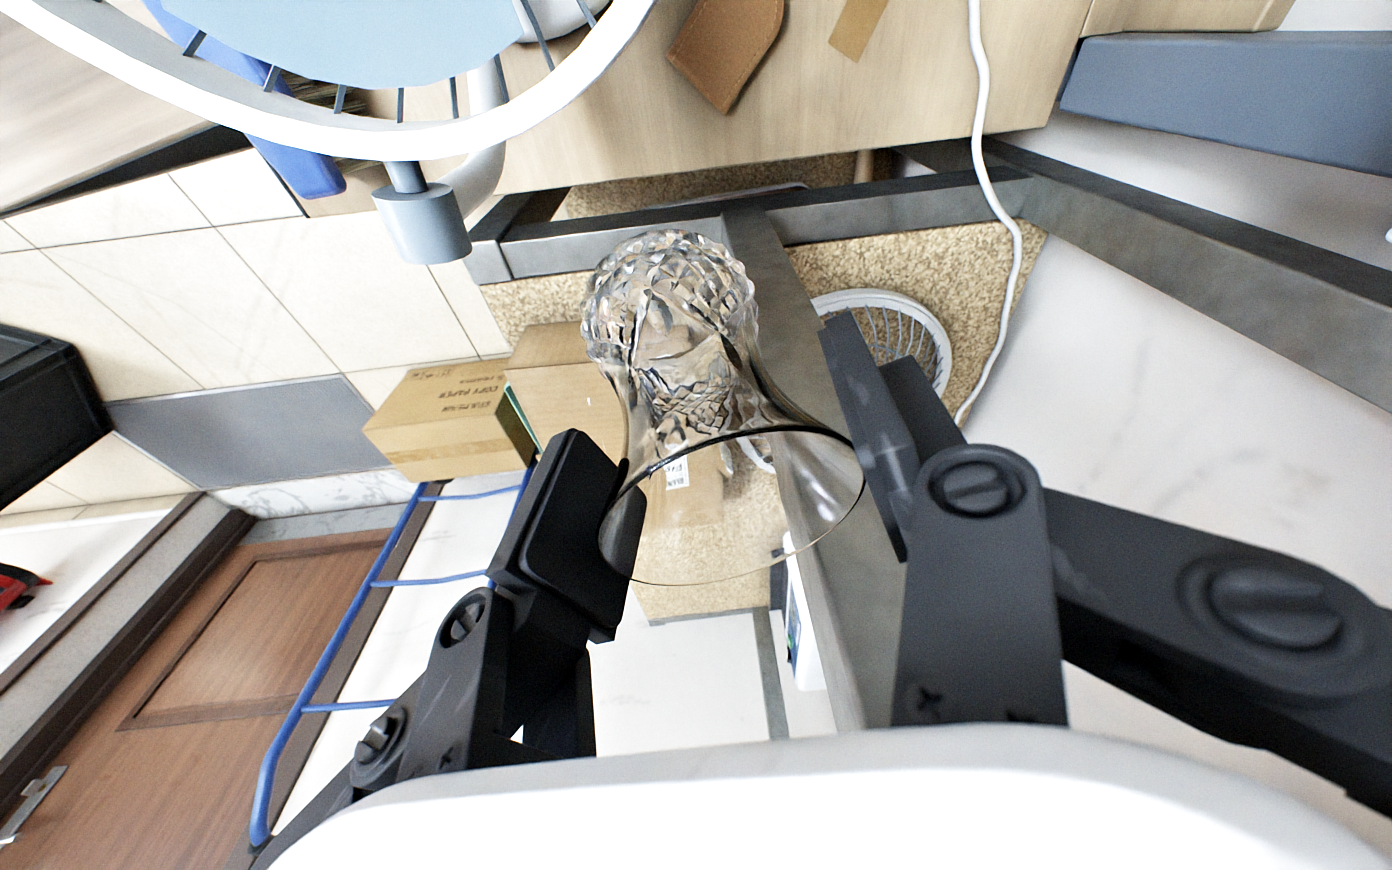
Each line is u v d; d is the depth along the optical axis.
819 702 1.001
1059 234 0.326
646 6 0.118
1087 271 0.366
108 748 1.246
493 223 0.374
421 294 1.226
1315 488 0.241
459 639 0.071
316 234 1.096
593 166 0.313
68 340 1.238
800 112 0.300
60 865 1.063
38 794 1.172
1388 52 0.163
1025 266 0.395
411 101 0.280
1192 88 0.227
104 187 0.456
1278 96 0.195
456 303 1.253
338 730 1.052
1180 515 0.315
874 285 0.397
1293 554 0.254
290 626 1.466
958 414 0.519
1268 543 0.265
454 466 1.294
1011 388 0.477
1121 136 0.324
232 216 1.053
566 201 0.646
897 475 0.055
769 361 0.185
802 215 0.349
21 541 1.615
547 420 0.383
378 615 1.255
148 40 0.125
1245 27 0.221
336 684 1.119
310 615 1.489
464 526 1.473
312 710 0.906
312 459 1.638
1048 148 0.391
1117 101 0.266
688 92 0.288
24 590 1.391
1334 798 0.248
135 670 1.409
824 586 0.111
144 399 1.395
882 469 0.054
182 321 1.226
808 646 0.567
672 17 0.262
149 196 1.011
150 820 1.113
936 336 0.425
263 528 1.804
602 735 0.993
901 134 0.314
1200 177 0.277
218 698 1.315
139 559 1.508
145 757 1.220
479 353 1.375
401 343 1.329
